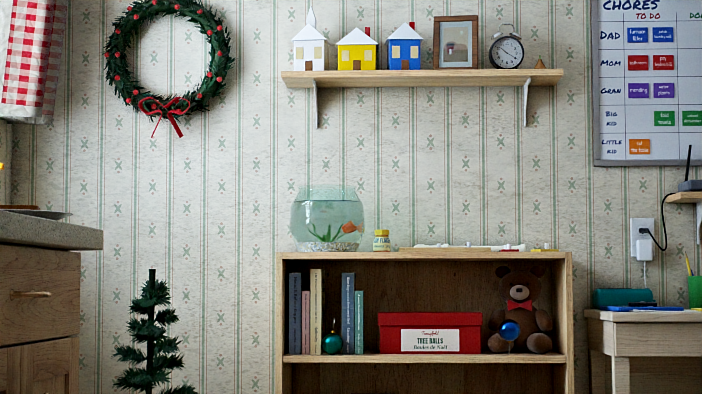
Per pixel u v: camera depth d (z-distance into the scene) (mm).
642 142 3476
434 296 3470
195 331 3499
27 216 1682
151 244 3523
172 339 3162
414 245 3492
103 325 3511
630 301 3360
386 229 3499
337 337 3219
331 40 3546
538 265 3464
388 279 3479
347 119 3527
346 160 3518
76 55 3573
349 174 3515
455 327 3266
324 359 3183
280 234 3510
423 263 3478
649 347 3015
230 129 3538
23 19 3300
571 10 3524
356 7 3550
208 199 3526
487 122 3510
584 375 3446
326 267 3488
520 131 3504
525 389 3440
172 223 3525
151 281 3215
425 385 3452
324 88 3536
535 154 3497
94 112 3558
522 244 3440
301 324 3267
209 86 3480
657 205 3473
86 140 3553
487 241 3485
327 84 3479
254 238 3512
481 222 3489
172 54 3561
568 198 3484
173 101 3465
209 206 3524
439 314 3266
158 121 3475
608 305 3284
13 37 3291
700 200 3374
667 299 3452
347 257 3196
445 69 3413
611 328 3065
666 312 3013
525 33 3524
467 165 3503
